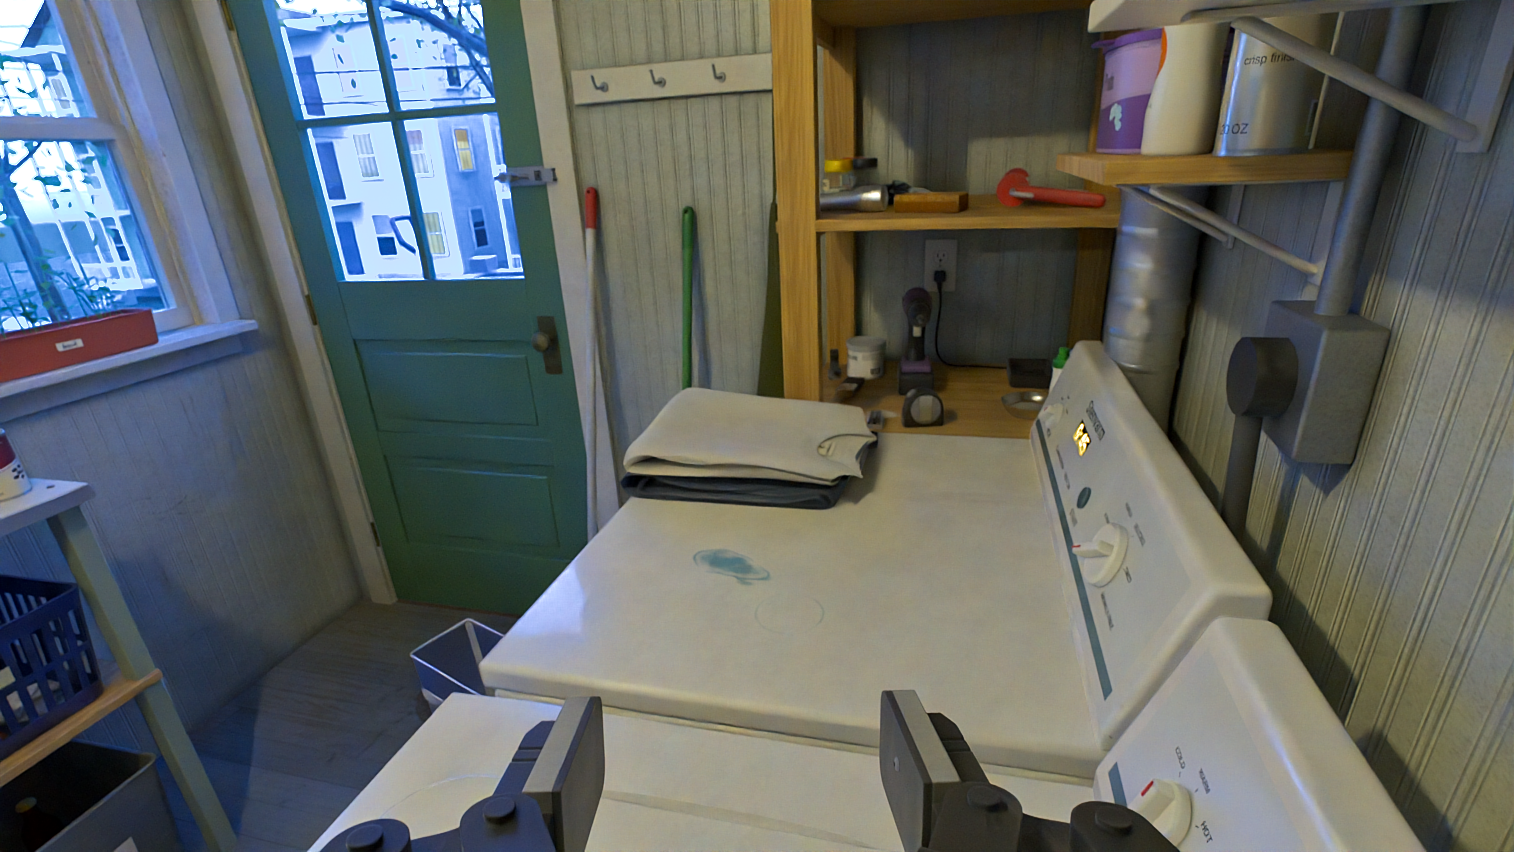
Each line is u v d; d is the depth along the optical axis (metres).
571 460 2.079
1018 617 0.745
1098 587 0.678
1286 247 0.705
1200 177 0.578
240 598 2.073
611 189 1.737
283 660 2.222
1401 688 0.496
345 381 2.177
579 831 0.133
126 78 1.735
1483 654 0.425
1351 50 0.605
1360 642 0.547
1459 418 0.455
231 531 2.036
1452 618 0.451
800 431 1.119
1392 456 0.520
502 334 1.975
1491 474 0.426
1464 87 0.467
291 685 2.111
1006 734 0.599
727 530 0.946
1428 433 0.483
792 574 0.842
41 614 1.240
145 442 1.800
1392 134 0.517
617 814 0.537
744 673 0.687
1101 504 0.750
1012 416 1.345
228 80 1.858
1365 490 0.551
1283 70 0.544
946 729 0.147
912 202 1.190
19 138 1.576
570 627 0.767
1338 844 0.317
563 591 0.832
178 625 1.903
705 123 1.623
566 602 0.811
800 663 0.696
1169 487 0.636
